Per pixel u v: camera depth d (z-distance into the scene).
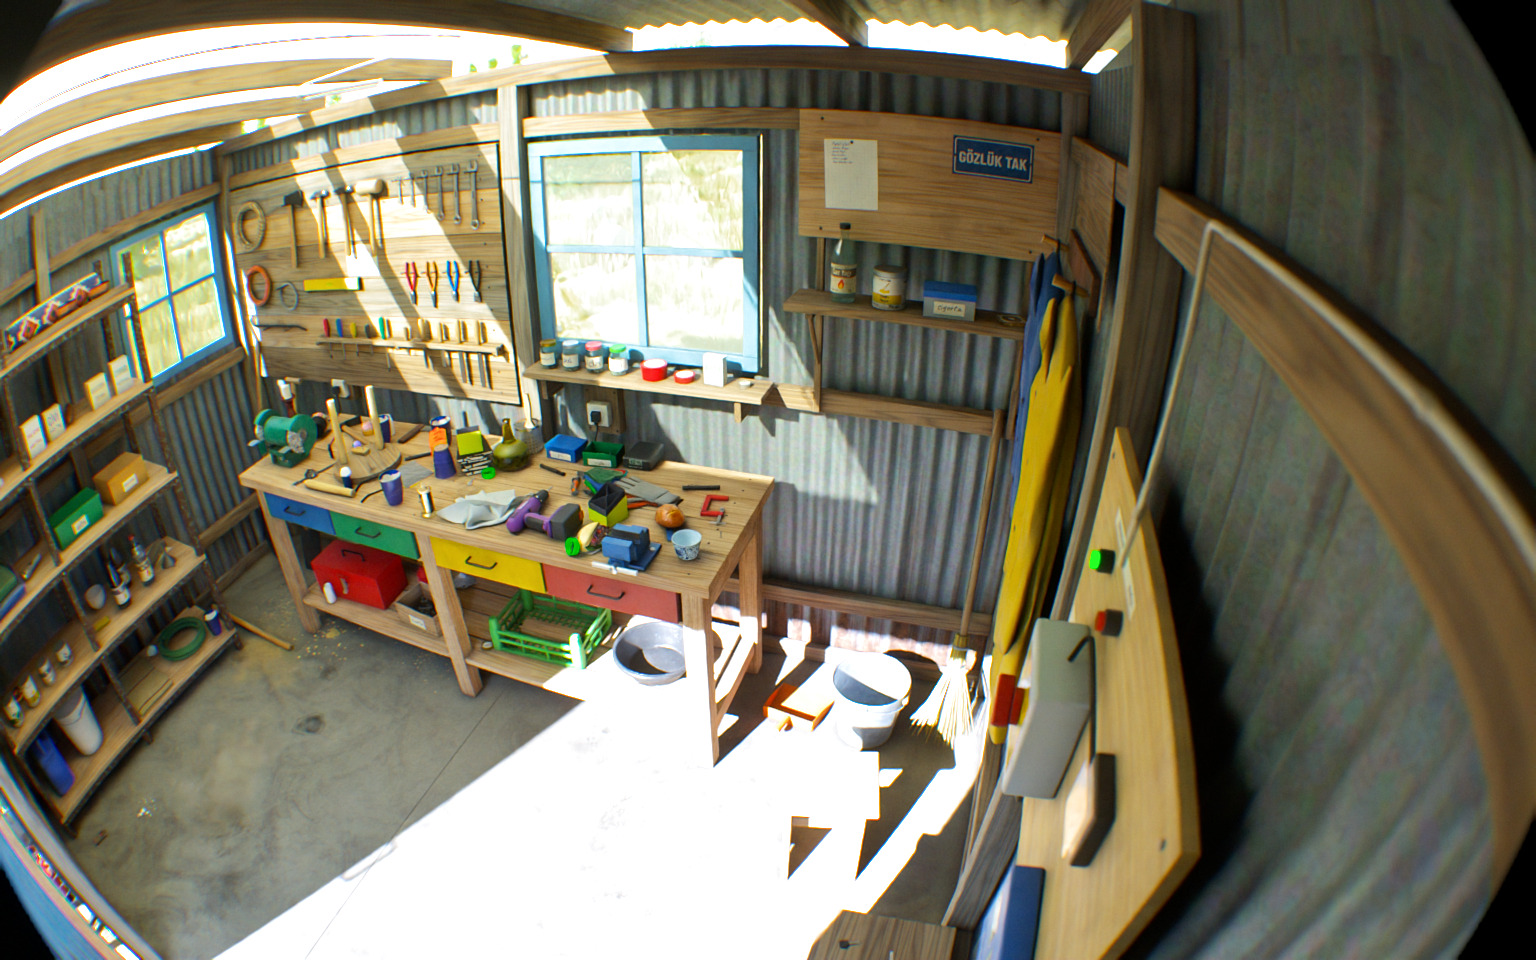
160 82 1.245
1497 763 0.119
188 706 2.656
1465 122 0.178
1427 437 0.224
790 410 2.729
